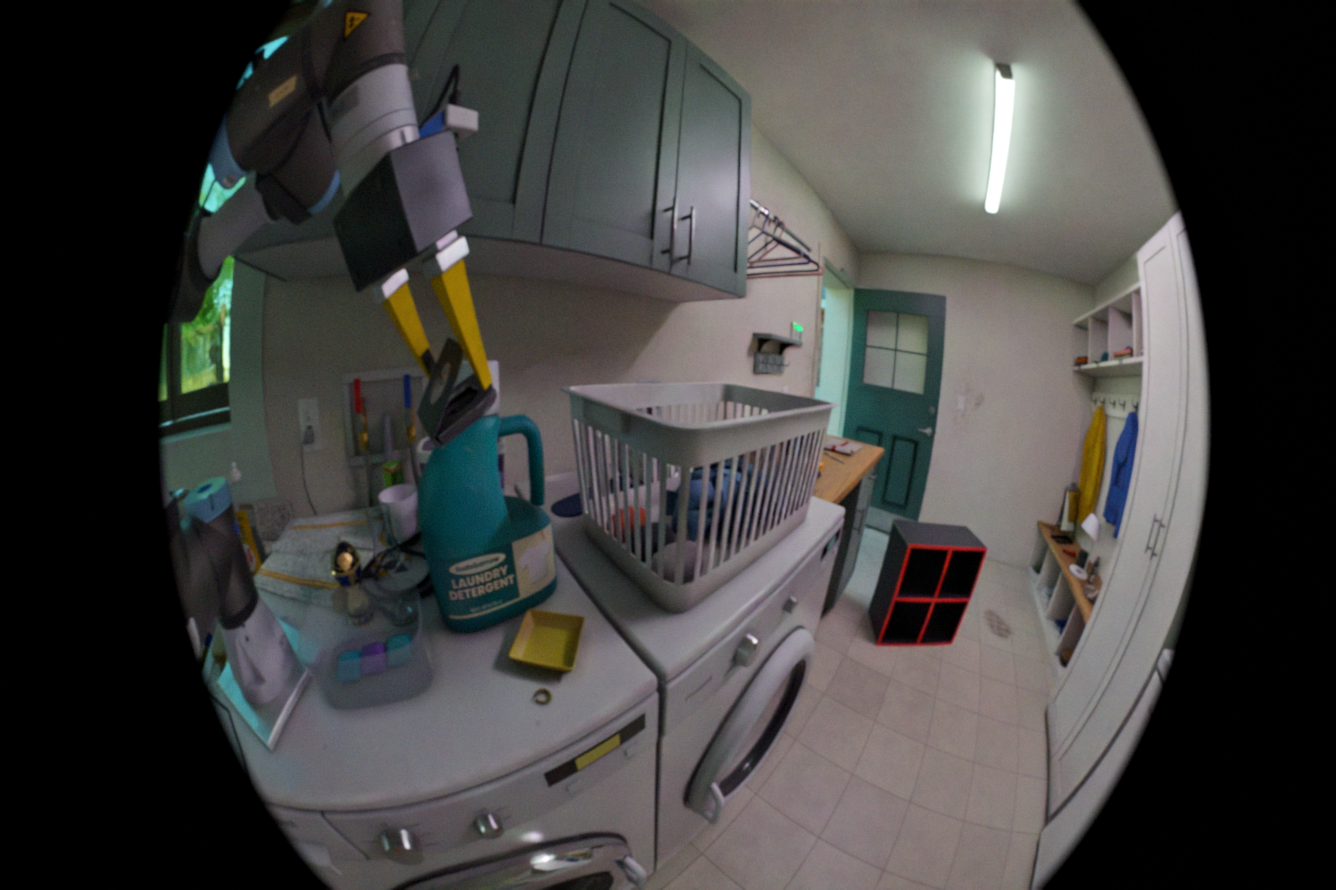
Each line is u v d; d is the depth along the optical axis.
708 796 0.456
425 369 0.208
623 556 0.501
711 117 0.782
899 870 0.345
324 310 0.395
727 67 0.994
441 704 0.215
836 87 0.956
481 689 0.255
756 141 1.420
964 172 1.084
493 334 0.760
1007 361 1.881
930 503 2.556
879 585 1.643
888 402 2.655
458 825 0.138
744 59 0.932
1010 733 0.585
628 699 0.297
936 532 1.434
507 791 0.185
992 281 1.897
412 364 0.608
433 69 0.275
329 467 0.450
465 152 0.388
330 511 0.452
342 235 0.111
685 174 0.748
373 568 0.347
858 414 2.885
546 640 0.346
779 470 0.542
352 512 0.457
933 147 1.047
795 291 1.899
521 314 0.809
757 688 0.529
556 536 0.591
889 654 1.378
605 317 1.009
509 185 0.466
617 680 0.316
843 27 0.629
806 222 1.917
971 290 2.082
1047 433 1.578
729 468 0.762
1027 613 1.242
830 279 2.709
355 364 0.488
